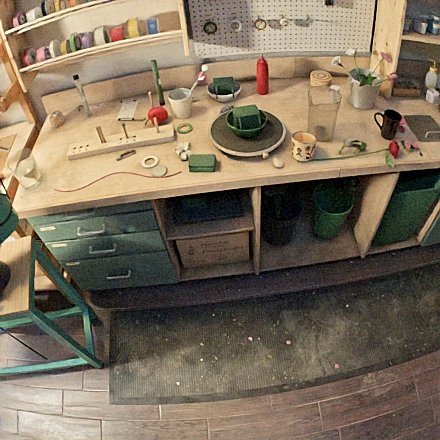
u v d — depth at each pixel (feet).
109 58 4.927
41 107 5.412
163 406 5.176
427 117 4.625
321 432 4.644
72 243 5.023
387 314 5.771
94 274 5.760
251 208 5.509
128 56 4.953
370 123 4.577
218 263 6.338
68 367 5.306
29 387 5.366
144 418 5.046
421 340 5.330
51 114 5.049
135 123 4.956
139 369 5.601
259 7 4.384
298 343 5.676
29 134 5.191
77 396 5.295
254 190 4.740
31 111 5.251
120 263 5.545
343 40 4.832
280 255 6.372
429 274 6.133
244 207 5.509
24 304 3.638
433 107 4.819
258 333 5.871
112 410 5.140
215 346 5.790
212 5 4.321
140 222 4.782
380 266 6.422
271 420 4.892
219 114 4.895
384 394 4.865
